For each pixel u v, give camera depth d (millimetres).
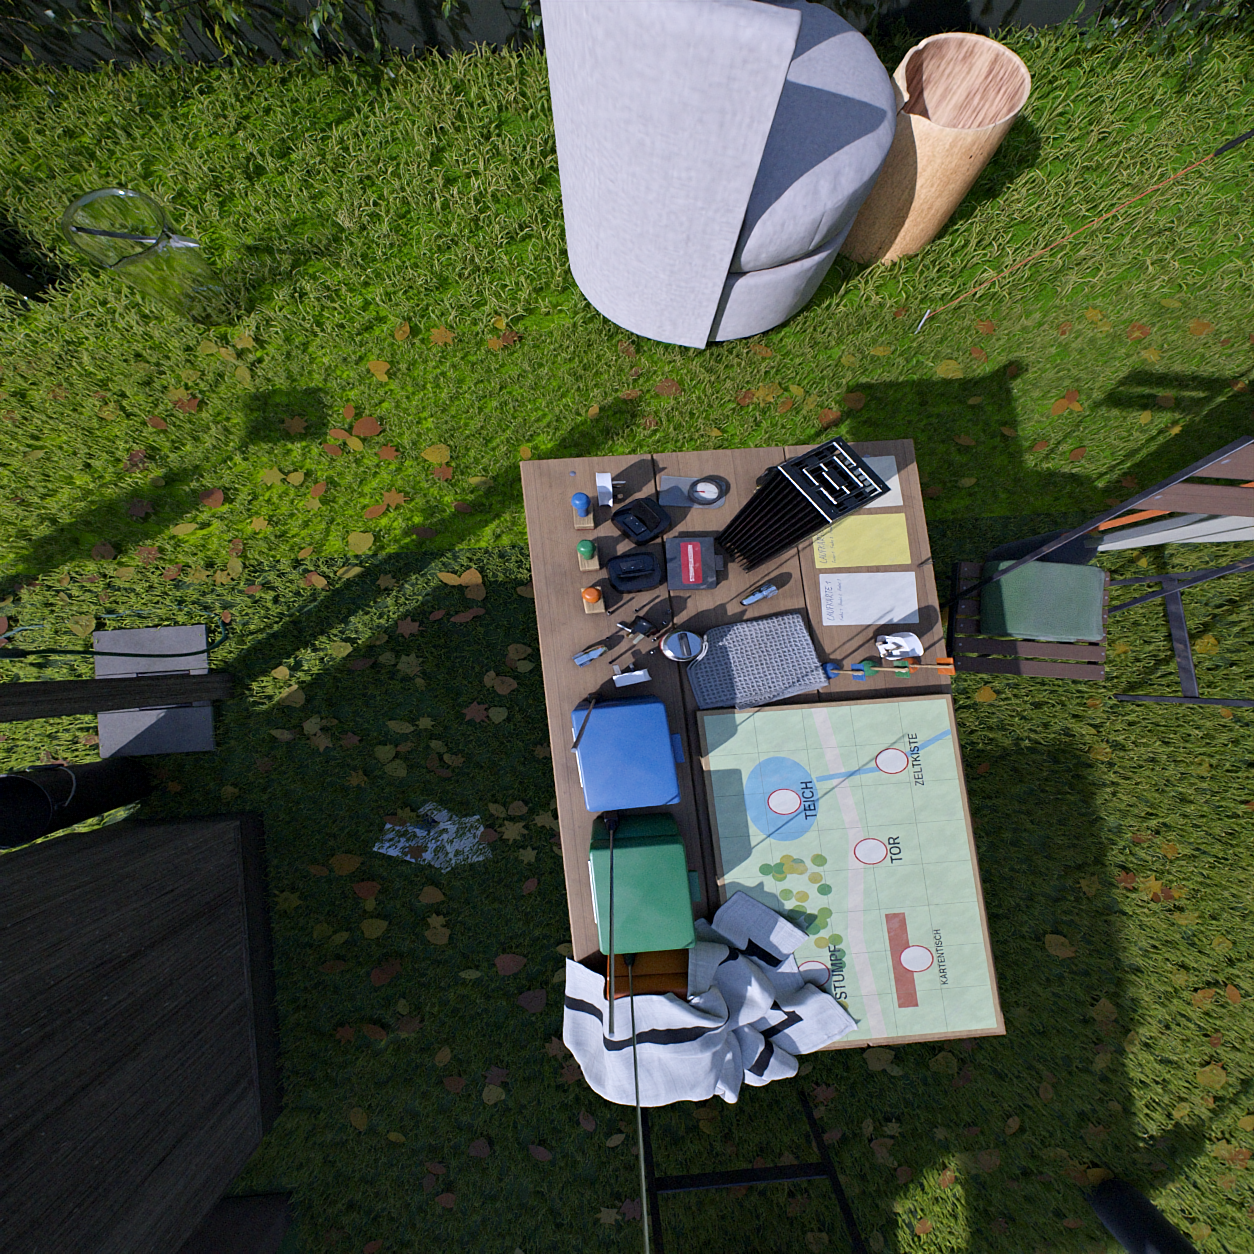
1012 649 842
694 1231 1193
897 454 538
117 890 865
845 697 521
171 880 967
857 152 906
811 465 322
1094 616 801
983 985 491
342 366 1303
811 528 354
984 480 1306
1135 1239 1098
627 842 433
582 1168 1199
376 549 1266
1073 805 1251
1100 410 1335
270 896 1221
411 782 1245
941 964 491
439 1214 1186
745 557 493
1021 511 1318
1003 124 1031
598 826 479
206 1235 1098
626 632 520
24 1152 699
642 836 447
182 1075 943
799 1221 1192
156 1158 878
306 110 1346
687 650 470
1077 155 1341
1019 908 1260
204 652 1160
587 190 959
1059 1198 1188
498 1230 1178
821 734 502
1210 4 1334
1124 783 1285
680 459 532
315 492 1264
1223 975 1237
